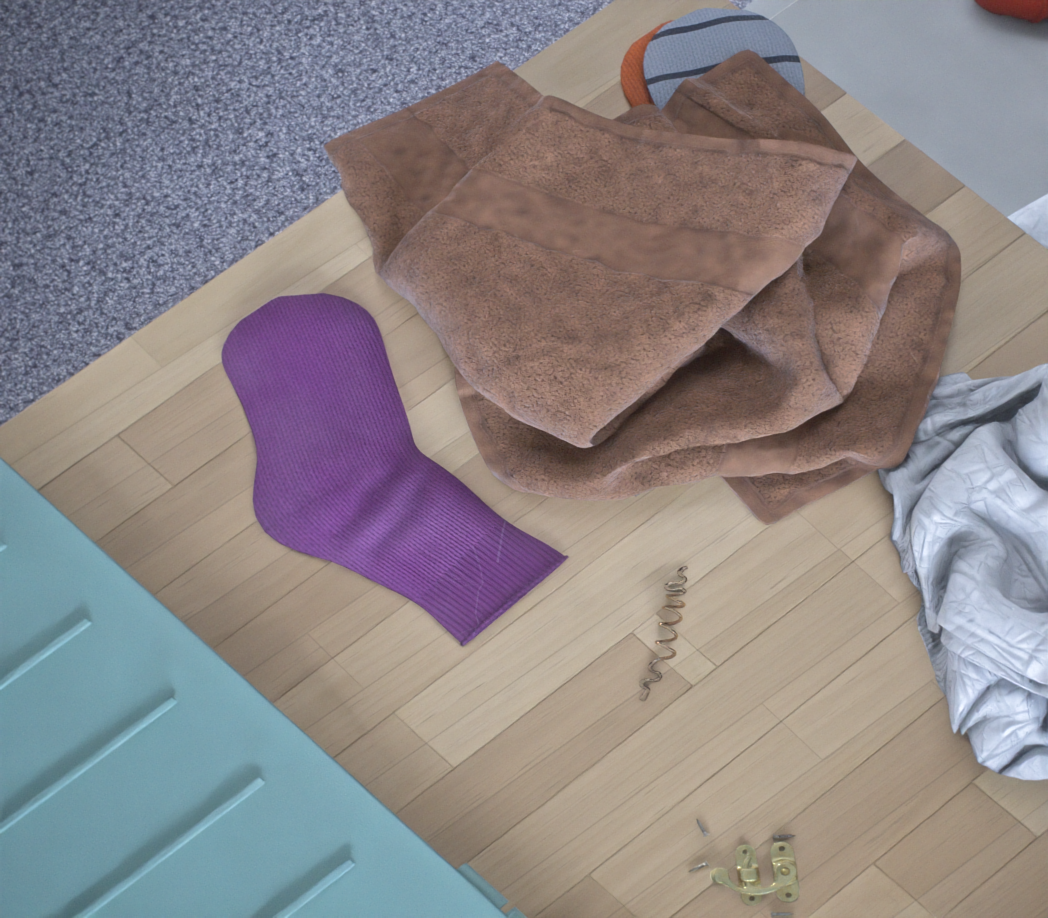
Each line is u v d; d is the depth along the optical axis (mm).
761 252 1050
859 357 1066
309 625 1051
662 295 1052
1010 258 1119
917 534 1031
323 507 1058
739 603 1059
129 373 1088
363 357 1087
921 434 1061
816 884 1018
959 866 1023
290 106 2081
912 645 1055
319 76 2092
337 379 1083
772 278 1056
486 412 1077
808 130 1114
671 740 1038
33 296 2015
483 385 1050
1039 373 1057
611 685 1045
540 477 1057
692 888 1016
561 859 1019
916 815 1030
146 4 2111
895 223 1072
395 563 1053
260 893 981
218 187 2054
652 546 1067
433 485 1065
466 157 1110
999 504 1026
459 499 1063
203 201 2049
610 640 1052
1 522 1031
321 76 2092
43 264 2025
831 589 1063
